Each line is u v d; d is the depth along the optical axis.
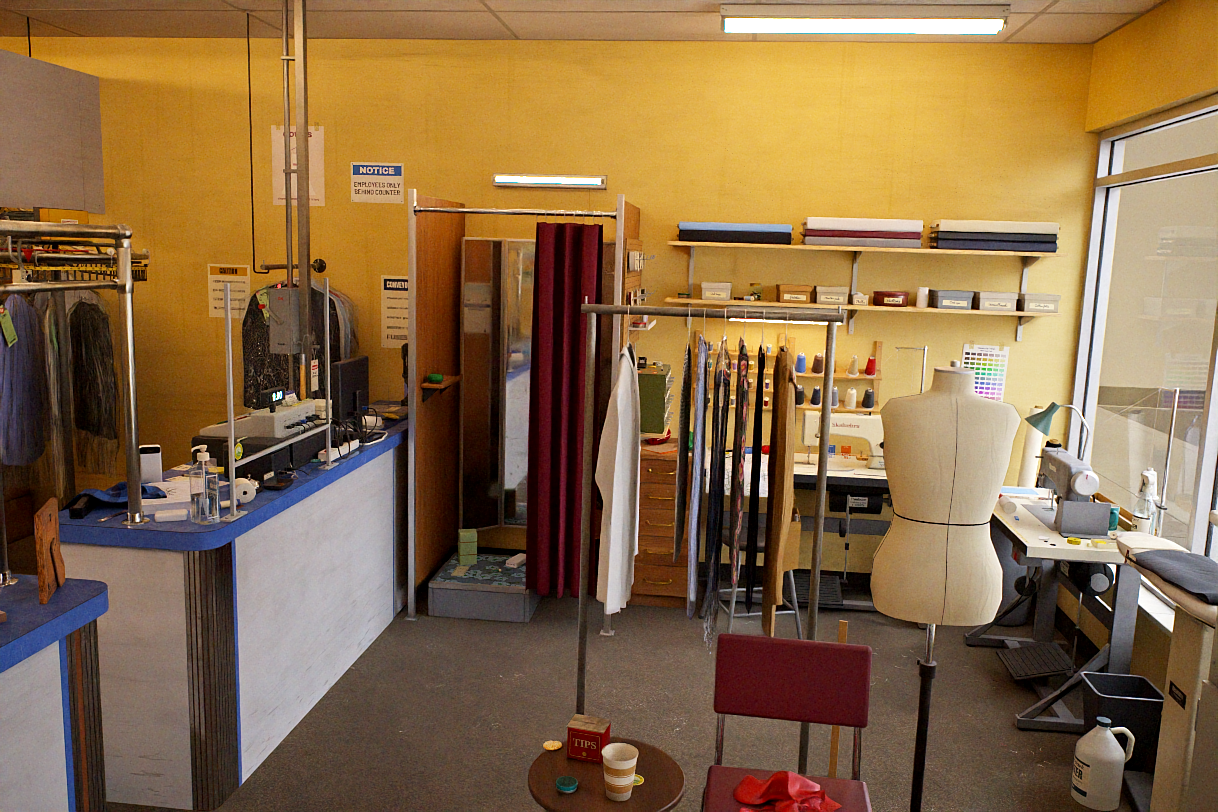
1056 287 4.920
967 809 3.190
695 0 4.162
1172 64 3.866
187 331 5.518
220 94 5.290
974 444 2.580
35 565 5.253
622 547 2.755
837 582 5.010
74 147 5.187
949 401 2.606
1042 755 3.558
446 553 5.184
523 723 3.674
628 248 4.370
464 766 3.356
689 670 4.189
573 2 4.259
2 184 4.687
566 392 4.374
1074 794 3.265
